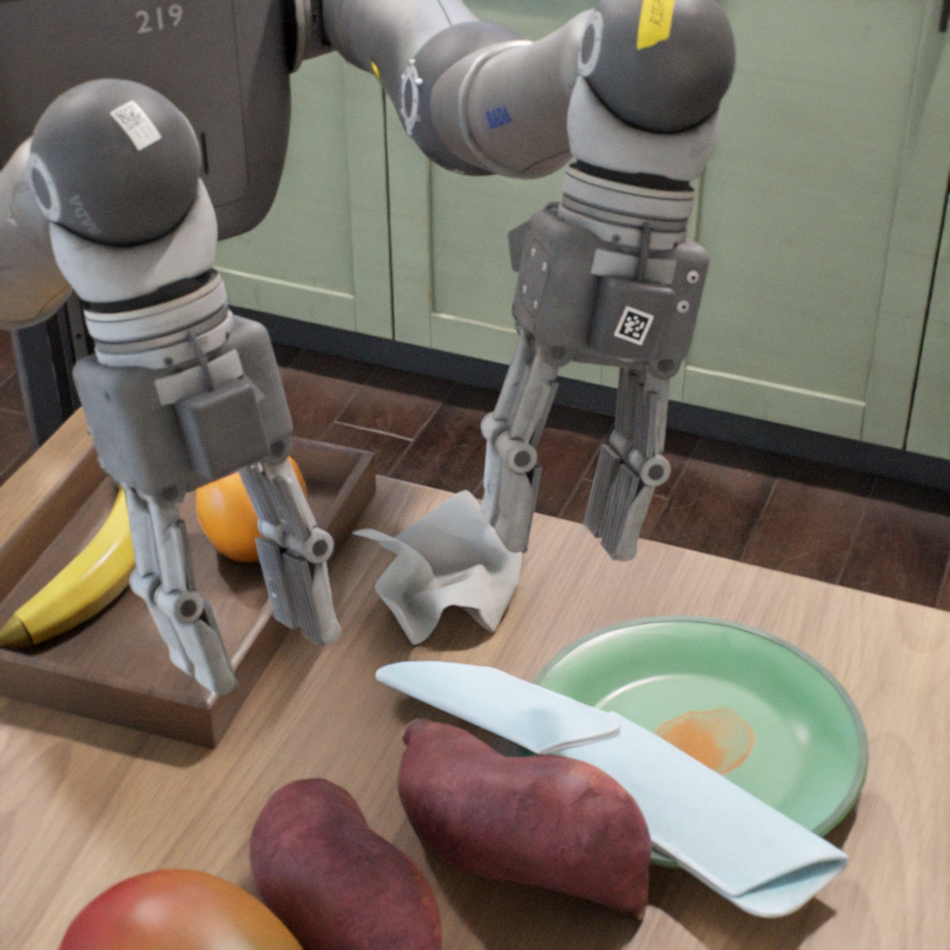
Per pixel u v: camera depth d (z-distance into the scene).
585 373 2.506
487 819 0.917
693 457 2.546
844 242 2.249
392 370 2.725
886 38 2.080
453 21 1.213
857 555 2.371
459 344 2.560
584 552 1.189
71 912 0.952
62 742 1.052
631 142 0.844
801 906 0.953
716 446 2.566
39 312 0.967
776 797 1.009
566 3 2.205
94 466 1.229
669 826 0.963
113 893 0.849
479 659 1.107
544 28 2.236
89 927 0.835
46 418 1.705
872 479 2.503
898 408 2.348
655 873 0.972
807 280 2.300
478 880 0.968
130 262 0.784
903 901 0.956
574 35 0.873
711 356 2.421
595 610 1.143
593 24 0.840
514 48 1.034
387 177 2.450
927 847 0.986
